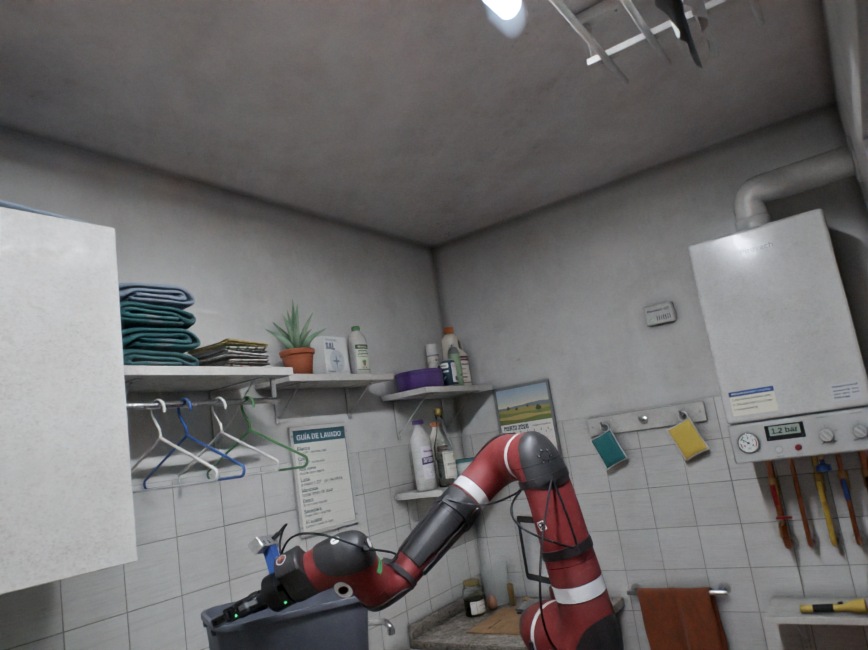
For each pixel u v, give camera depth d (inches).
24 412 44.66
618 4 54.44
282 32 53.23
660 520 92.95
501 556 107.49
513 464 51.89
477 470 55.67
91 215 65.84
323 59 57.78
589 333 100.93
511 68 63.91
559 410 103.09
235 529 71.55
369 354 97.79
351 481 87.86
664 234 95.06
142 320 58.67
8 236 46.37
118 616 59.05
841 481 76.43
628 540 95.46
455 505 53.73
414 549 52.31
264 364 69.93
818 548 81.33
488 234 112.64
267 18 51.25
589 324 101.01
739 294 77.96
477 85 66.11
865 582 78.19
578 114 75.78
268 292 83.70
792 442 73.54
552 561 49.69
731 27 62.28
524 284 108.01
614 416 97.14
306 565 48.47
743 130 87.44
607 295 99.59
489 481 55.22
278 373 68.48
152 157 70.37
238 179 79.09
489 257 112.25
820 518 81.43
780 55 68.92
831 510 80.77
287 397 82.35
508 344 109.12
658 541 92.95
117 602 59.27
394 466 96.61
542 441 51.58
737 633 86.16
